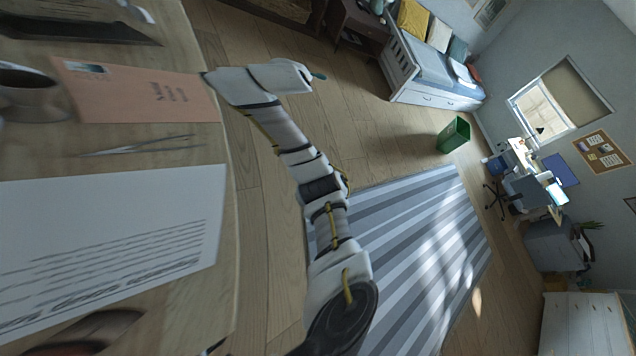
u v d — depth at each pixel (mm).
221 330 515
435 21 2591
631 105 2544
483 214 2468
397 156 1929
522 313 2158
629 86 2551
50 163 516
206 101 679
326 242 504
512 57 3432
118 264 492
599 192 2760
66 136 540
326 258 475
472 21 3039
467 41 3361
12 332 437
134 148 569
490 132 3759
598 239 2812
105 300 474
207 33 1494
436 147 2420
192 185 579
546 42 3093
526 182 2197
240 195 1155
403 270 1468
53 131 537
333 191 603
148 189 547
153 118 608
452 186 2287
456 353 1515
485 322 1784
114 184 532
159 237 524
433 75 2279
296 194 577
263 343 1014
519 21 3348
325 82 1835
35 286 457
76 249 483
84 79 593
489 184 2970
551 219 3050
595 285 2886
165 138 597
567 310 2226
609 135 2665
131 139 575
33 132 527
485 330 1753
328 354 369
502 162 3250
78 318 460
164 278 506
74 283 469
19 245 467
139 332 476
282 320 1061
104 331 434
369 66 2380
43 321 448
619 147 2617
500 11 3141
